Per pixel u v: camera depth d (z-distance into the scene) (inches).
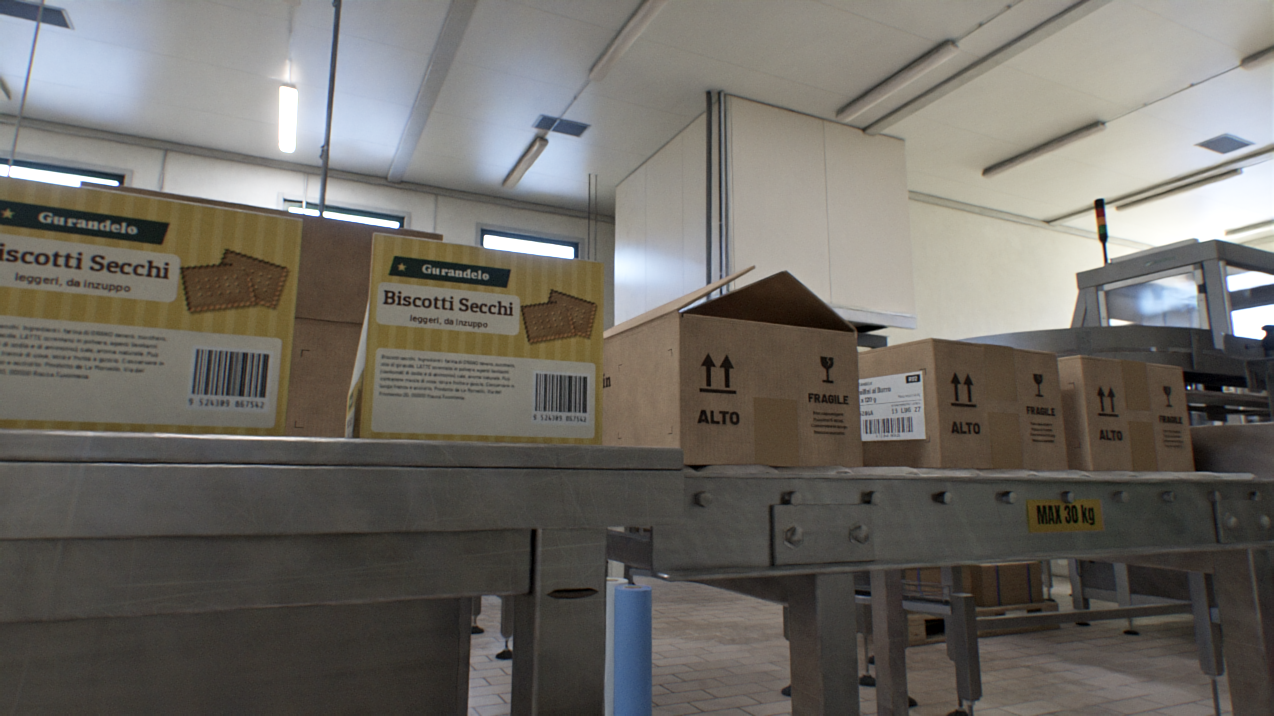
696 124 334.81
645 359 26.60
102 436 10.90
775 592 21.67
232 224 13.66
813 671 19.77
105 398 12.37
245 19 265.37
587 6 256.21
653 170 372.14
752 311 30.44
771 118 321.69
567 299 16.37
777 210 315.04
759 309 30.02
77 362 12.27
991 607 158.52
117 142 356.84
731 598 201.43
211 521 11.31
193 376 13.00
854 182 336.63
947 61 287.88
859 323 328.03
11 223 12.15
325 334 27.37
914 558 22.17
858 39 274.00
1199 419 163.97
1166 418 35.18
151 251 13.00
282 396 13.59
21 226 12.21
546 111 330.40
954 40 274.06
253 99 322.20
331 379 27.22
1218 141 352.25
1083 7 251.18
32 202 12.32
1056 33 269.18
